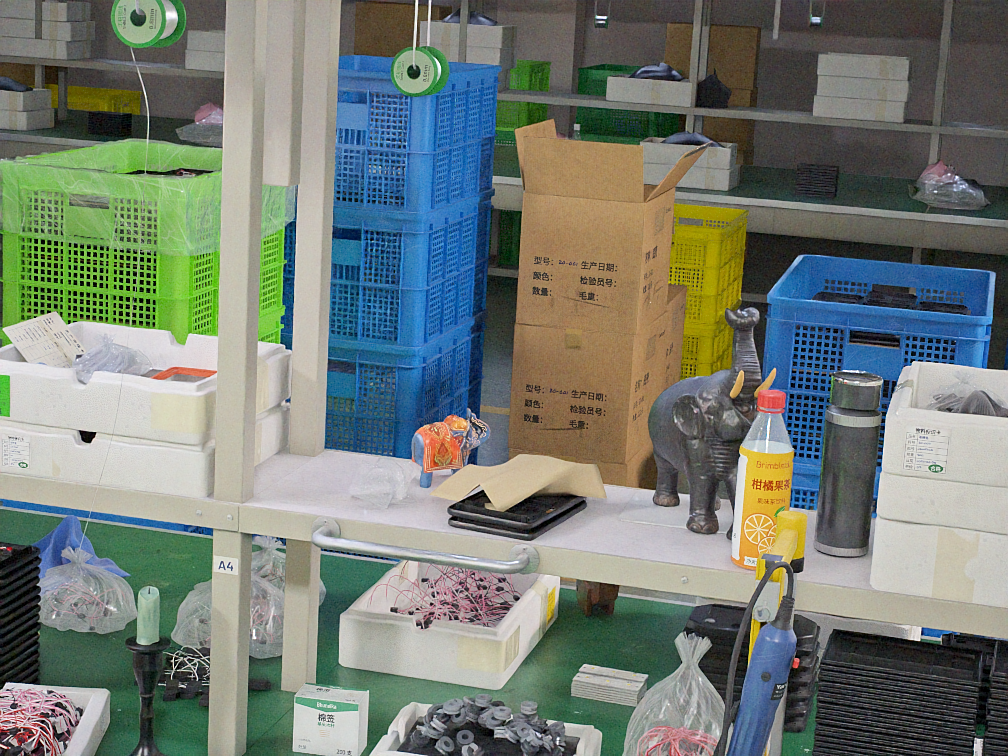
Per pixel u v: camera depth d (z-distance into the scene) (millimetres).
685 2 13358
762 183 9718
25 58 10574
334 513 2478
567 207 5559
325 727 2600
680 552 2397
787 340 4231
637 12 13460
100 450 2533
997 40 12856
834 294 4799
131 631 3029
